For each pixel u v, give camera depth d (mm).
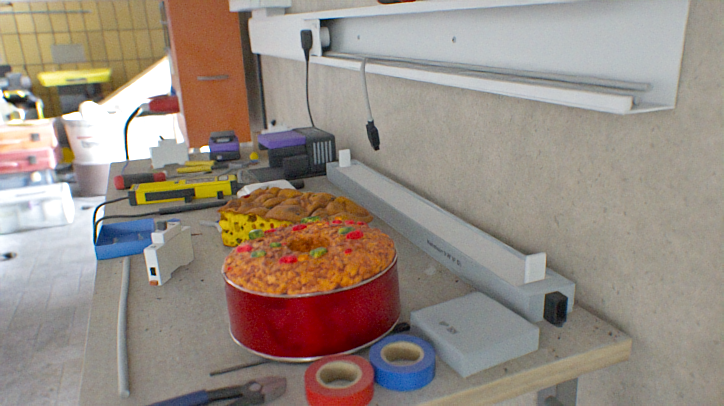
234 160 1369
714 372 504
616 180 574
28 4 5325
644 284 561
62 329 2306
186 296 683
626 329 593
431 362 500
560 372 532
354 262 531
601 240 606
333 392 465
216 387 508
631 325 586
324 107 1446
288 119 1823
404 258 766
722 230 475
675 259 523
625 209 569
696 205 494
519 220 738
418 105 955
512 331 535
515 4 587
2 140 3807
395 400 481
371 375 485
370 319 540
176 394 501
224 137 1356
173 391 505
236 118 2134
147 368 541
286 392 497
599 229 607
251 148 1496
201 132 2099
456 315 567
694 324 515
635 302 576
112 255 805
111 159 4161
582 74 590
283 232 627
